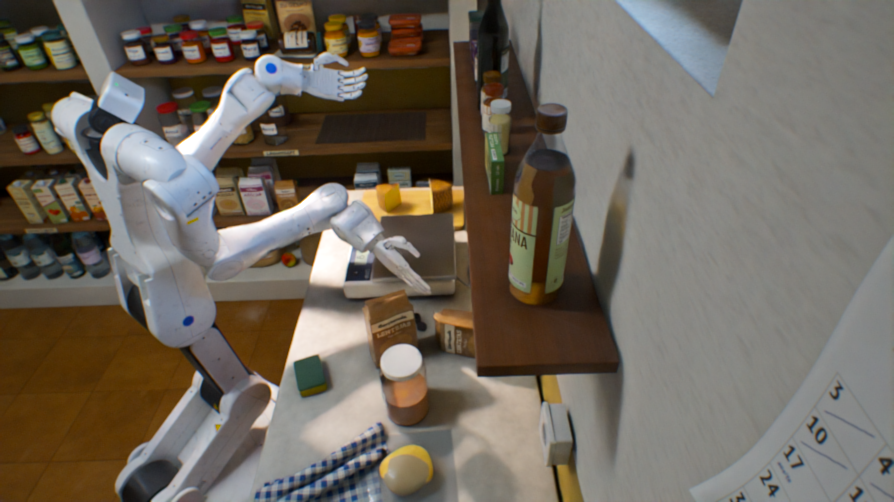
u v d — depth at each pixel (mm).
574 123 832
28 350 2566
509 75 1329
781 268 322
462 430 1165
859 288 246
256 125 2450
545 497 1044
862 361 247
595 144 717
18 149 2338
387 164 2746
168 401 2309
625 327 618
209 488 1684
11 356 2540
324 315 1453
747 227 357
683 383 465
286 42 2045
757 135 342
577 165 822
